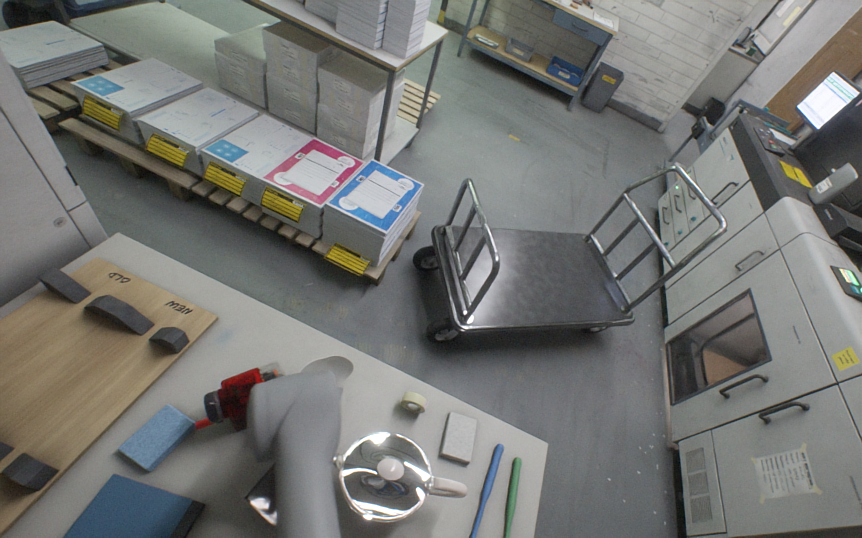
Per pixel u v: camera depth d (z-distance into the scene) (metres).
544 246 2.223
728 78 5.292
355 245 1.881
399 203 1.902
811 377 1.429
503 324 1.774
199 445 0.665
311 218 1.855
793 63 4.366
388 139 2.574
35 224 0.726
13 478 0.534
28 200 0.696
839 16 3.983
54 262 0.794
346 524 0.659
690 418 1.894
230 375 0.750
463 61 4.305
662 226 3.120
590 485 1.718
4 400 0.615
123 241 0.855
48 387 0.642
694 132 3.587
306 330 0.855
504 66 4.591
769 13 5.472
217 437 0.680
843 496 1.172
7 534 0.535
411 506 0.614
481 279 1.909
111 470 0.610
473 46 4.220
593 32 3.755
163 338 0.705
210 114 2.007
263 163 1.888
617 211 3.283
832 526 1.164
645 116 4.757
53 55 2.020
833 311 1.466
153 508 0.587
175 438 0.647
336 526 0.269
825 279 1.560
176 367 0.730
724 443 1.649
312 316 1.819
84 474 0.598
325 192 1.853
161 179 2.047
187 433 0.666
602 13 4.019
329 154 2.039
